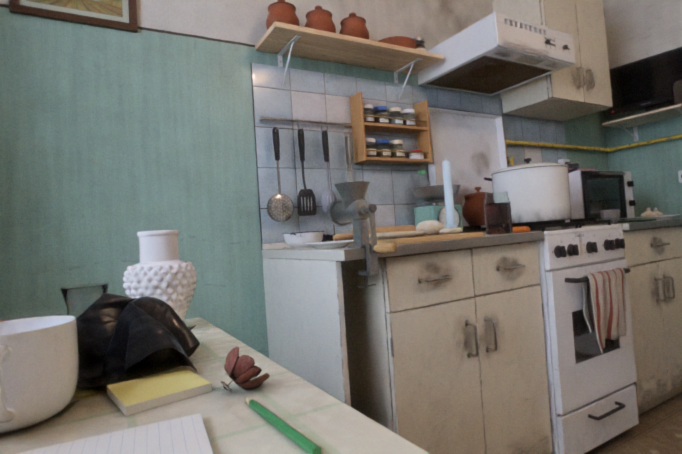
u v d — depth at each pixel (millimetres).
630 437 1718
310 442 283
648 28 2604
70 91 1330
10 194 1239
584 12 2267
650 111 2391
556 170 1578
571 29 2196
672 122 2518
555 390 1501
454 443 1273
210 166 1535
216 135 1552
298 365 1368
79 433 335
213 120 1550
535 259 1510
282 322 1466
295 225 1675
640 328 1837
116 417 362
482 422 1335
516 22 1718
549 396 1518
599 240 1668
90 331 502
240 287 1562
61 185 1304
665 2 2523
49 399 351
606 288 1553
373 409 1269
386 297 1194
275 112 1661
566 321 1522
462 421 1294
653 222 1893
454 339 1297
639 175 2683
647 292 1884
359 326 1317
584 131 2725
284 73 1659
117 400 387
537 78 2058
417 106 1995
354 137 1816
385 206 1894
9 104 1251
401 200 1940
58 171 1302
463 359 1311
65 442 307
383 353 1214
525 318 1465
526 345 1459
